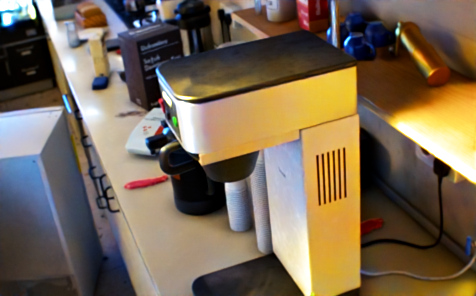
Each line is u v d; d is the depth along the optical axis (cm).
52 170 255.3
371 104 129.0
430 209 164.4
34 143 250.6
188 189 181.5
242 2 258.2
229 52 129.1
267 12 184.6
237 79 115.8
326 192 129.2
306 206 129.0
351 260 140.0
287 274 152.2
